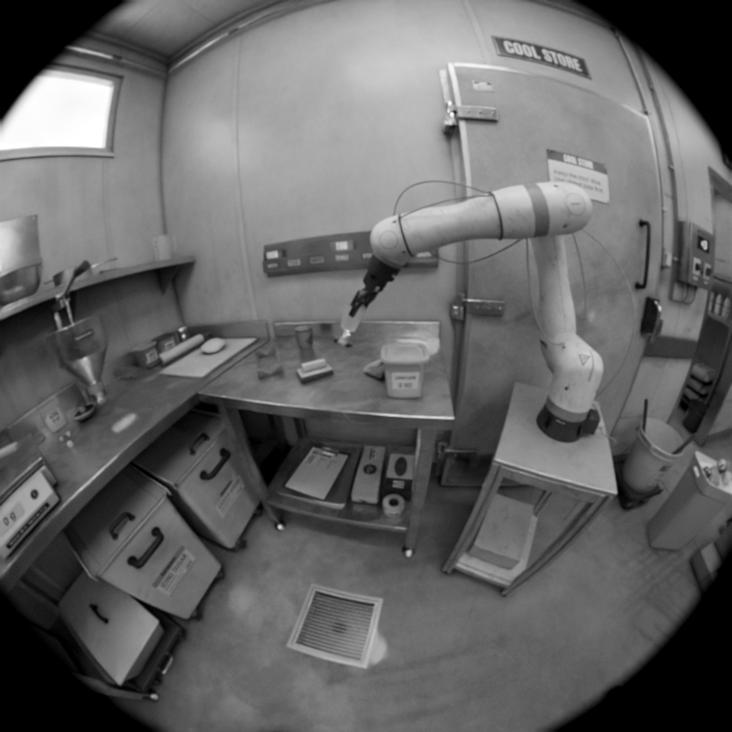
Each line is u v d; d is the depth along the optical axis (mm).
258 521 1161
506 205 393
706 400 798
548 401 558
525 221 391
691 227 346
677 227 434
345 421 628
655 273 549
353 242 976
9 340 368
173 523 618
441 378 725
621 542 601
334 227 970
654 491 623
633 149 364
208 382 858
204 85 711
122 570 369
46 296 434
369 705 313
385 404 629
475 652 456
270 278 1135
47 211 427
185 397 758
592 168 501
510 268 785
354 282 1052
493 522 822
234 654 477
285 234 1028
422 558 926
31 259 419
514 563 649
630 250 572
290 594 788
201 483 785
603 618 322
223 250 1128
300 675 435
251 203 994
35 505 200
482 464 1175
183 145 901
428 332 1041
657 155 327
